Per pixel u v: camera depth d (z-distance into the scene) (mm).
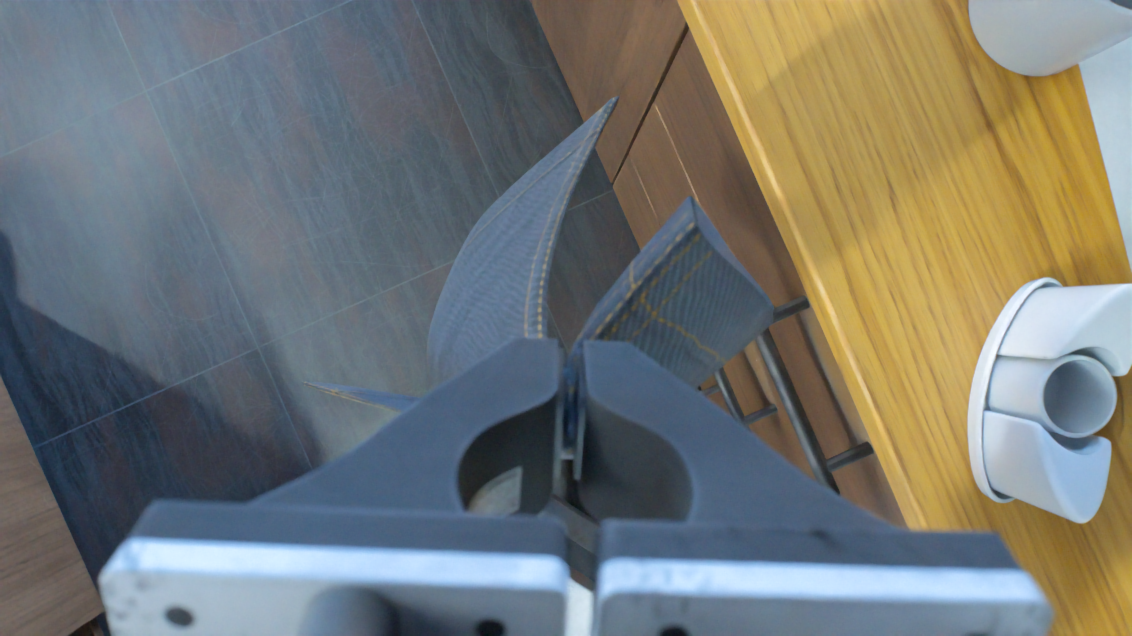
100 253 1317
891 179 484
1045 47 444
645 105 797
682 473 113
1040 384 423
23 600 1102
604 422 127
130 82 1317
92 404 1317
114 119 1317
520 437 124
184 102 1319
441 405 123
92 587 1249
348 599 73
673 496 117
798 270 506
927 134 485
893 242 485
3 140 1313
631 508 128
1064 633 487
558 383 136
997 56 477
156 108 1318
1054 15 418
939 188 485
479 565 77
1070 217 487
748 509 102
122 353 1318
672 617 77
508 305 194
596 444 130
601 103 1037
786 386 562
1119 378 487
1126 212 487
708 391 1055
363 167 1325
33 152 1314
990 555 82
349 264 1324
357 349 1325
